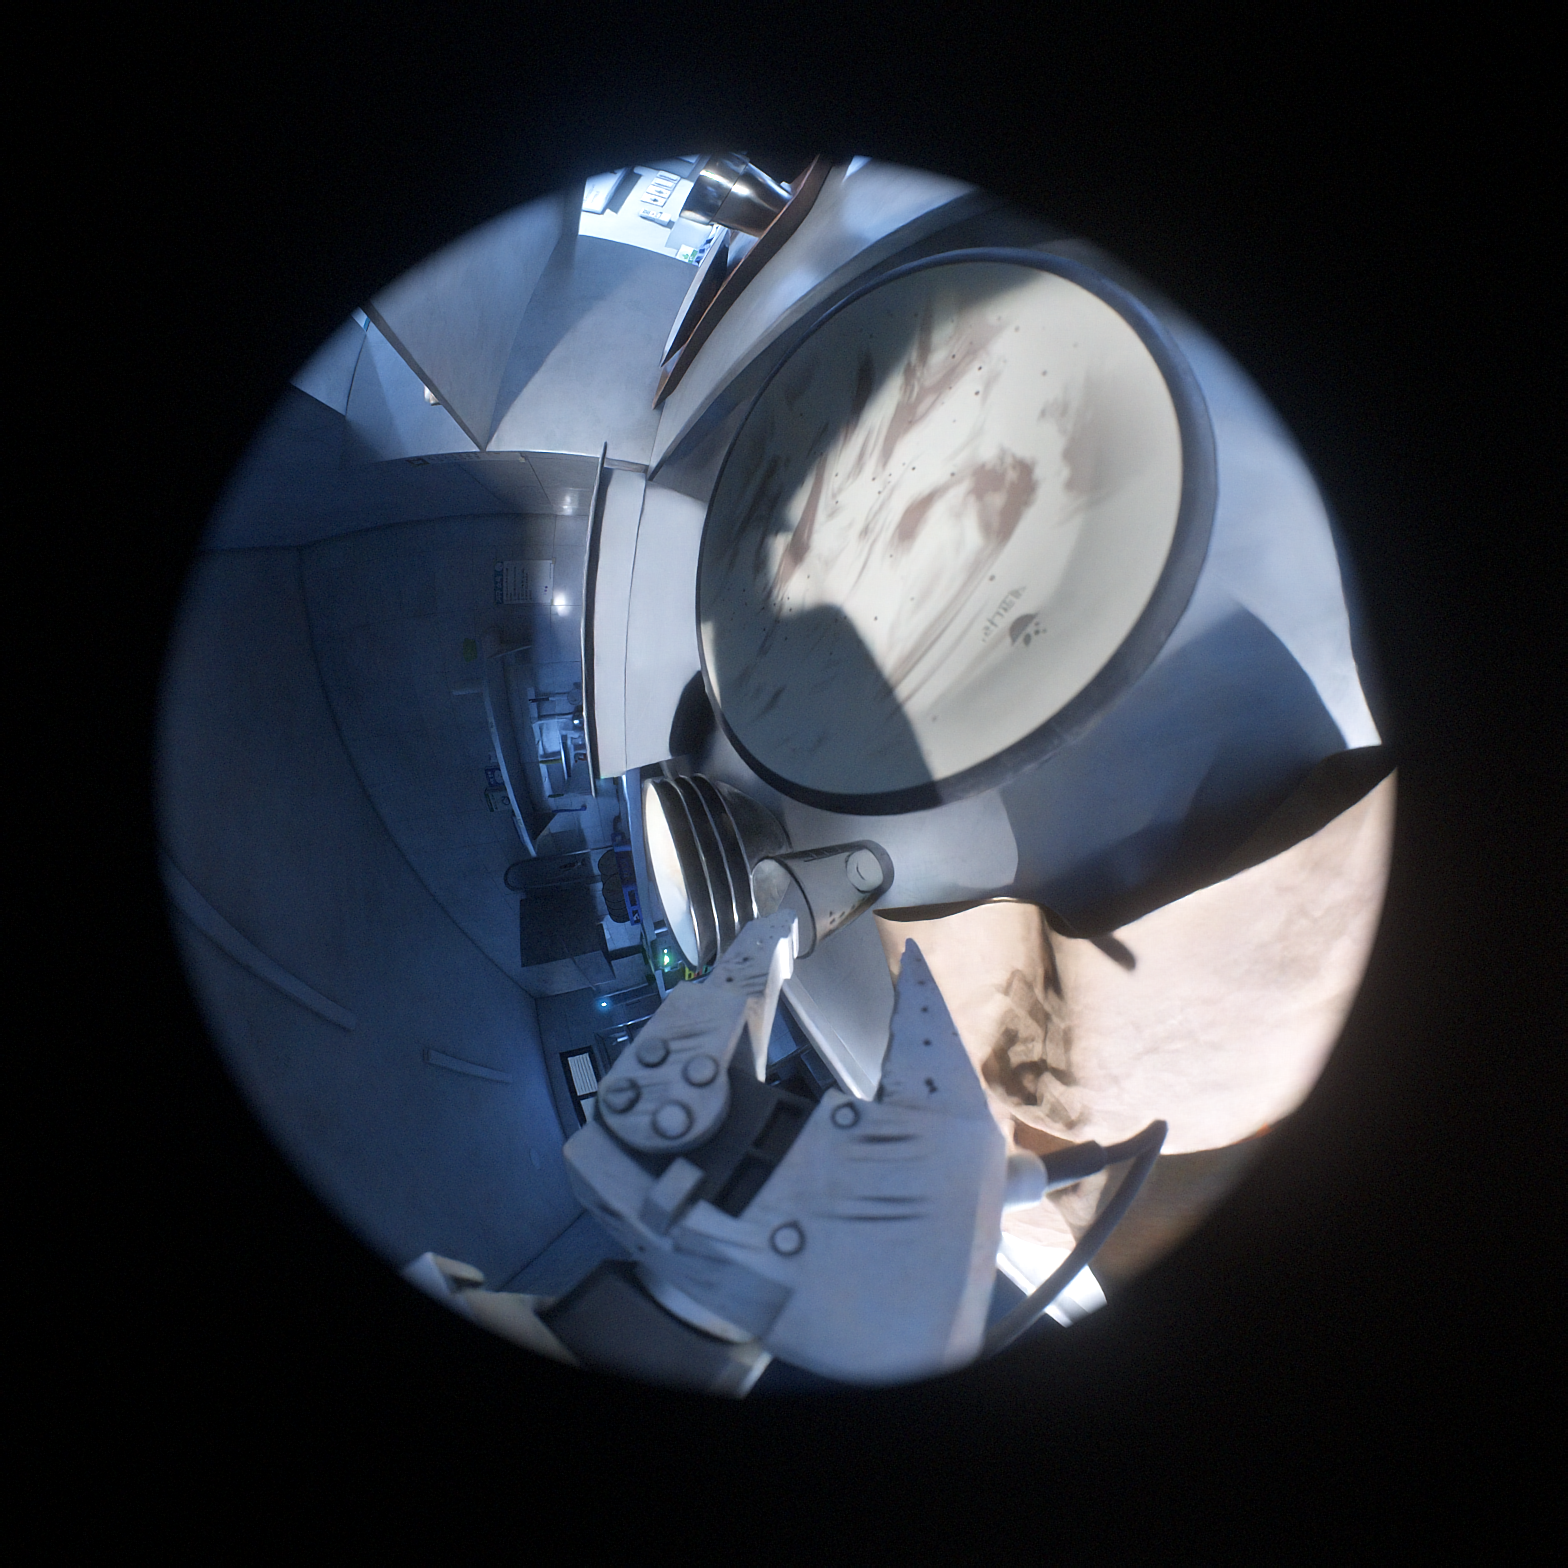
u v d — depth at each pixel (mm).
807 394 78
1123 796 57
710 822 157
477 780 1319
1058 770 75
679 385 211
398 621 683
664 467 449
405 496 304
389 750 896
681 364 163
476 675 1067
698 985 57
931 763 68
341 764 666
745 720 148
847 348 51
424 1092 491
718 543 156
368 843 829
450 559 714
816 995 210
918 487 66
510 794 1237
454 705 1059
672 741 328
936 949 107
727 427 215
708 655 172
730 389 198
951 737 65
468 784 1292
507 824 1566
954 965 103
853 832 162
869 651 98
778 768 123
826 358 59
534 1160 874
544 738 1461
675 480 380
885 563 85
